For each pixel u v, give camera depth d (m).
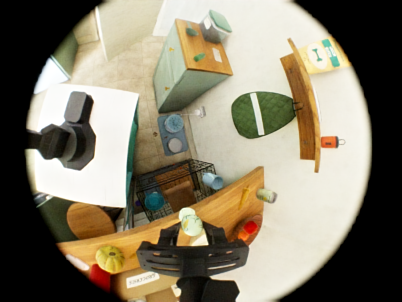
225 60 0.530
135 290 0.136
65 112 0.207
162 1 0.522
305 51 0.186
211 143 0.975
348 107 0.154
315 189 0.319
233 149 0.764
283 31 0.239
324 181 0.280
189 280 0.059
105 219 0.386
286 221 0.462
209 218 0.392
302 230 0.359
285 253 0.332
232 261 0.098
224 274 0.344
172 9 0.675
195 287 0.050
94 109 0.305
